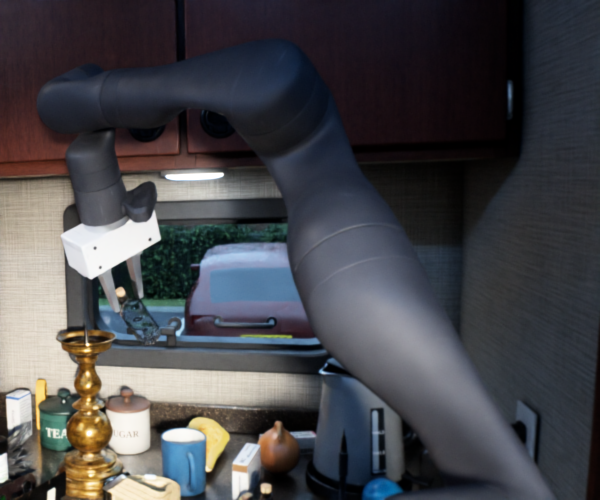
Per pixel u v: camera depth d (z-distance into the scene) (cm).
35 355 157.4
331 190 53.2
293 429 139.9
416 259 47.1
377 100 99.9
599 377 72.4
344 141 60.1
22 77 115.8
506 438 38.5
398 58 98.3
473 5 94.5
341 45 100.4
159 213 144.1
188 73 66.7
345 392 110.5
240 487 112.7
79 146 89.3
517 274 98.4
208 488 118.3
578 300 77.9
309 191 56.2
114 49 110.6
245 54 61.5
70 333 124.8
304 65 58.3
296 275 51.4
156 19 108.1
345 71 100.7
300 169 60.8
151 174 144.5
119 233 94.1
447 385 41.6
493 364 109.3
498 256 107.0
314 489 114.6
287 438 120.5
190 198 142.7
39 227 153.4
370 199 50.6
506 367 103.0
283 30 102.6
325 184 55.2
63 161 117.6
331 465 112.2
